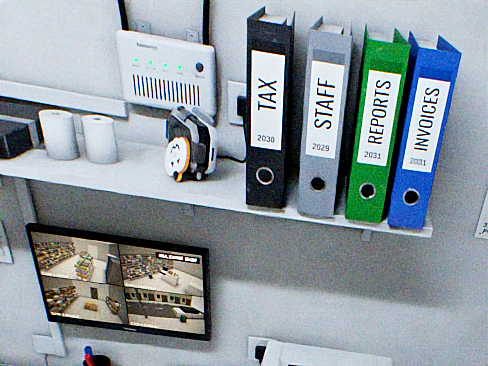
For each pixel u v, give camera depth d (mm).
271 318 1596
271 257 1482
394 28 1172
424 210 1105
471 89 1235
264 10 1124
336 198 1207
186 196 1115
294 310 1578
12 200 1414
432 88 977
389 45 942
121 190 1112
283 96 992
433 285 1520
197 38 1188
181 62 1183
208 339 1559
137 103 1235
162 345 1662
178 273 1438
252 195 1095
